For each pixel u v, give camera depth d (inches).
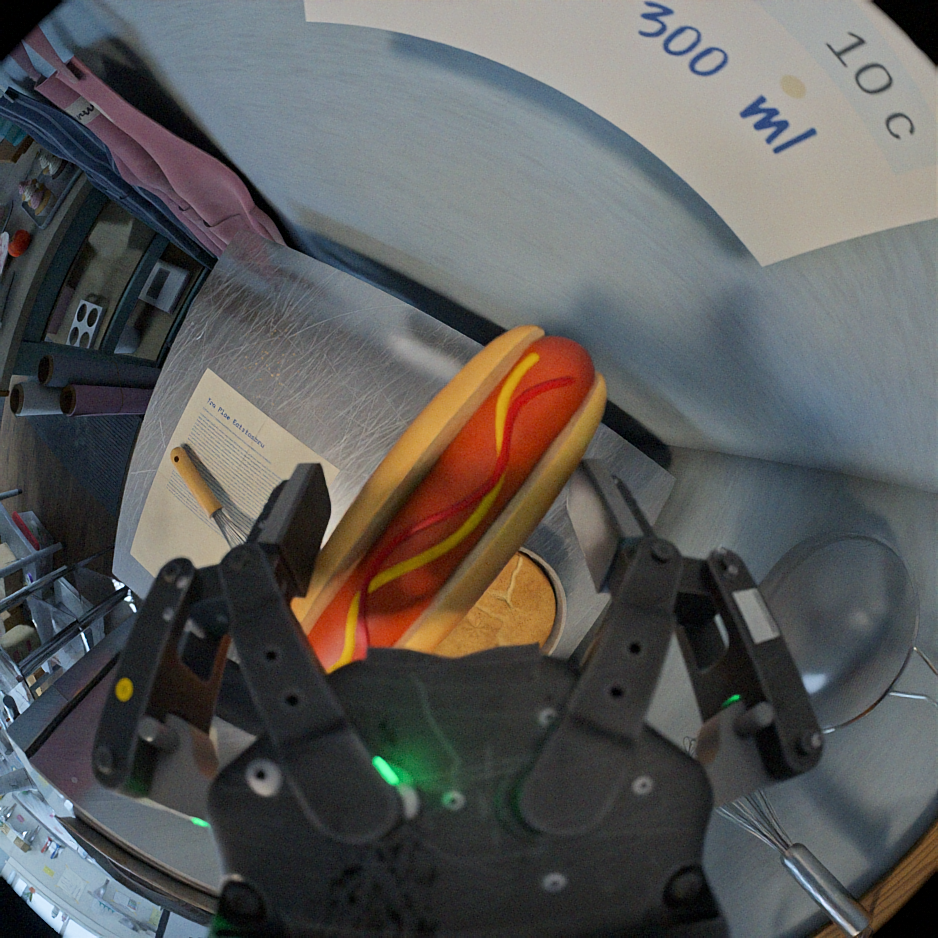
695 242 6.10
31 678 36.92
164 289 36.61
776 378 8.30
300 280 13.68
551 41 2.09
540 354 3.96
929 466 4.27
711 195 3.34
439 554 3.74
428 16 2.02
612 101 2.74
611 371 16.68
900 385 3.98
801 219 2.52
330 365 14.48
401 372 14.97
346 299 14.15
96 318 25.40
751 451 14.03
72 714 6.47
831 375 6.12
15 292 10.39
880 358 4.13
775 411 9.81
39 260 10.77
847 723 4.14
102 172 8.74
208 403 13.74
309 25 2.92
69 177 9.48
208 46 2.87
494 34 2.21
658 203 5.70
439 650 14.96
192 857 5.05
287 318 13.86
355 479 15.30
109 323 26.21
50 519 42.43
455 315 21.28
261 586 2.54
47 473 41.25
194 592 2.50
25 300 11.15
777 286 5.39
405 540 3.76
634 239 7.36
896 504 6.12
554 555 17.13
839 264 3.46
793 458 11.43
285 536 3.14
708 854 5.22
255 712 15.82
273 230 16.01
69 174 9.32
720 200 3.31
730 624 2.30
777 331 6.63
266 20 2.49
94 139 5.86
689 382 12.65
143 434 13.29
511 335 4.00
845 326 4.51
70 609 40.36
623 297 10.25
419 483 4.17
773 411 9.92
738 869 3.79
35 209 8.03
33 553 33.12
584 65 2.32
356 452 15.15
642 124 2.88
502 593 14.94
